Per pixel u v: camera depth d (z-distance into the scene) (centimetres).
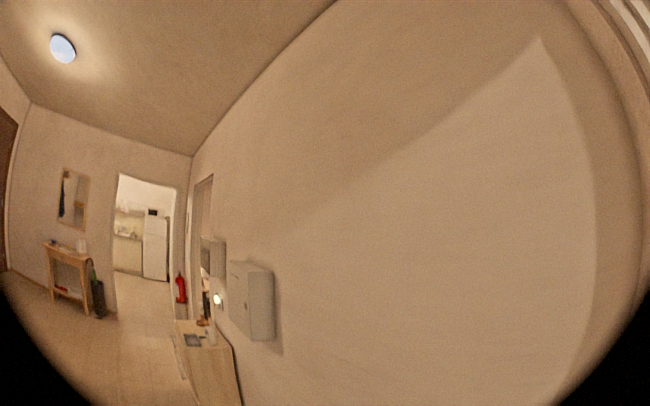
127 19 79.3
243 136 129.9
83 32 73.8
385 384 27.0
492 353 16.9
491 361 15.9
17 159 83.2
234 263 78.4
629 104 9.7
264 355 61.5
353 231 51.7
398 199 45.2
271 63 126.7
